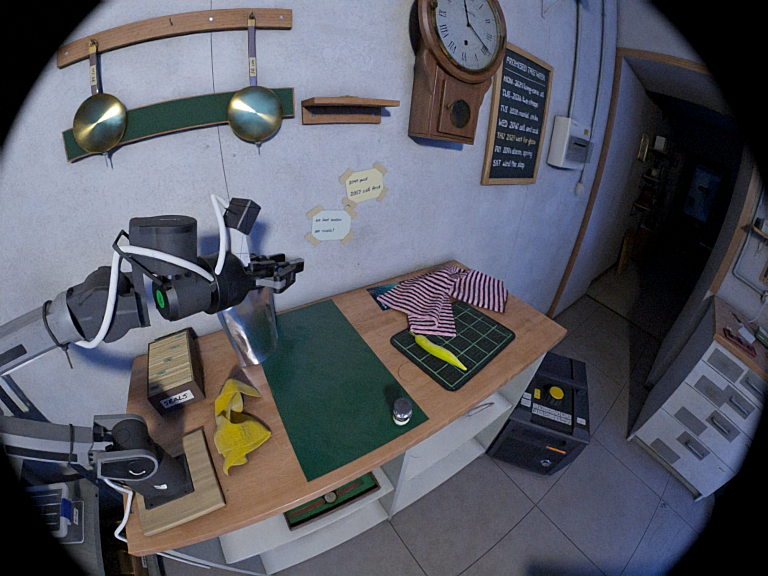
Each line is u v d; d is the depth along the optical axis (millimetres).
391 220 846
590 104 1102
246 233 328
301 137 585
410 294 837
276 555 774
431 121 631
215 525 319
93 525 436
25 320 148
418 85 624
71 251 407
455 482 1135
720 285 923
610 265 2954
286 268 379
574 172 1317
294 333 711
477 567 799
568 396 1084
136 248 204
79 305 180
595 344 1900
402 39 556
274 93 475
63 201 354
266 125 498
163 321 613
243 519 336
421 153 774
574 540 813
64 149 310
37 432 168
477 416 939
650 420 1035
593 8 749
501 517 972
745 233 717
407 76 622
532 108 894
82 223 401
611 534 781
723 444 625
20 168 255
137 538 261
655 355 1740
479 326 745
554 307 2095
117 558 494
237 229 315
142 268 216
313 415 513
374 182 746
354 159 682
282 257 457
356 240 817
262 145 550
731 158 2189
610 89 1145
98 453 221
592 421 1337
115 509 767
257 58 440
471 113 662
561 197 1358
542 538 858
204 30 346
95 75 264
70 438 202
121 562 488
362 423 503
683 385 863
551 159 1093
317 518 628
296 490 389
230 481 386
